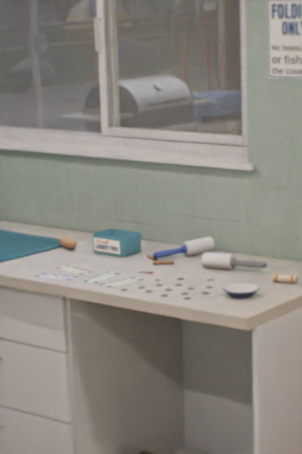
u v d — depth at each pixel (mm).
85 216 4708
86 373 4077
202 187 4334
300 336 3719
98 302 3825
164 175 4431
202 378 4460
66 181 4737
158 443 4434
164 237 4482
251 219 4227
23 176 4878
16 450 4231
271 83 4079
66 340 3998
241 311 3545
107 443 4202
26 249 4424
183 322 4469
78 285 3903
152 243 4470
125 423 4270
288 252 4156
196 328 4436
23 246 4475
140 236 4313
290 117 4056
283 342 3645
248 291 3730
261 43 4076
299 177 4076
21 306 4088
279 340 3626
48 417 4102
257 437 3593
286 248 4158
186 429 4551
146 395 4349
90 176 4655
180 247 4234
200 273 4005
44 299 4015
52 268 4141
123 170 4548
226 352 4370
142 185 4504
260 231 4212
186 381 4510
